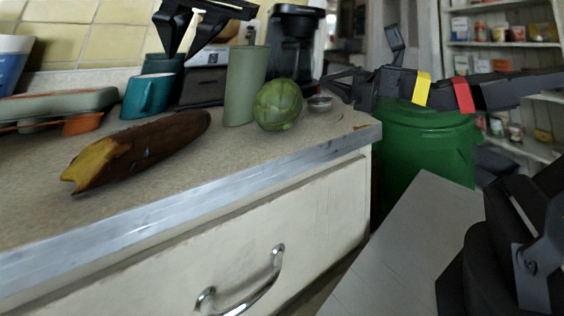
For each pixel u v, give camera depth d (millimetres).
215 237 257
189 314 233
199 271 244
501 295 216
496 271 238
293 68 563
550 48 1258
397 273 301
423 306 264
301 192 330
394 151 872
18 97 381
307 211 330
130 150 254
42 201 217
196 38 284
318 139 358
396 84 307
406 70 307
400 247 339
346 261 367
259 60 449
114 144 248
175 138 298
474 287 230
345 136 375
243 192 267
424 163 826
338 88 310
